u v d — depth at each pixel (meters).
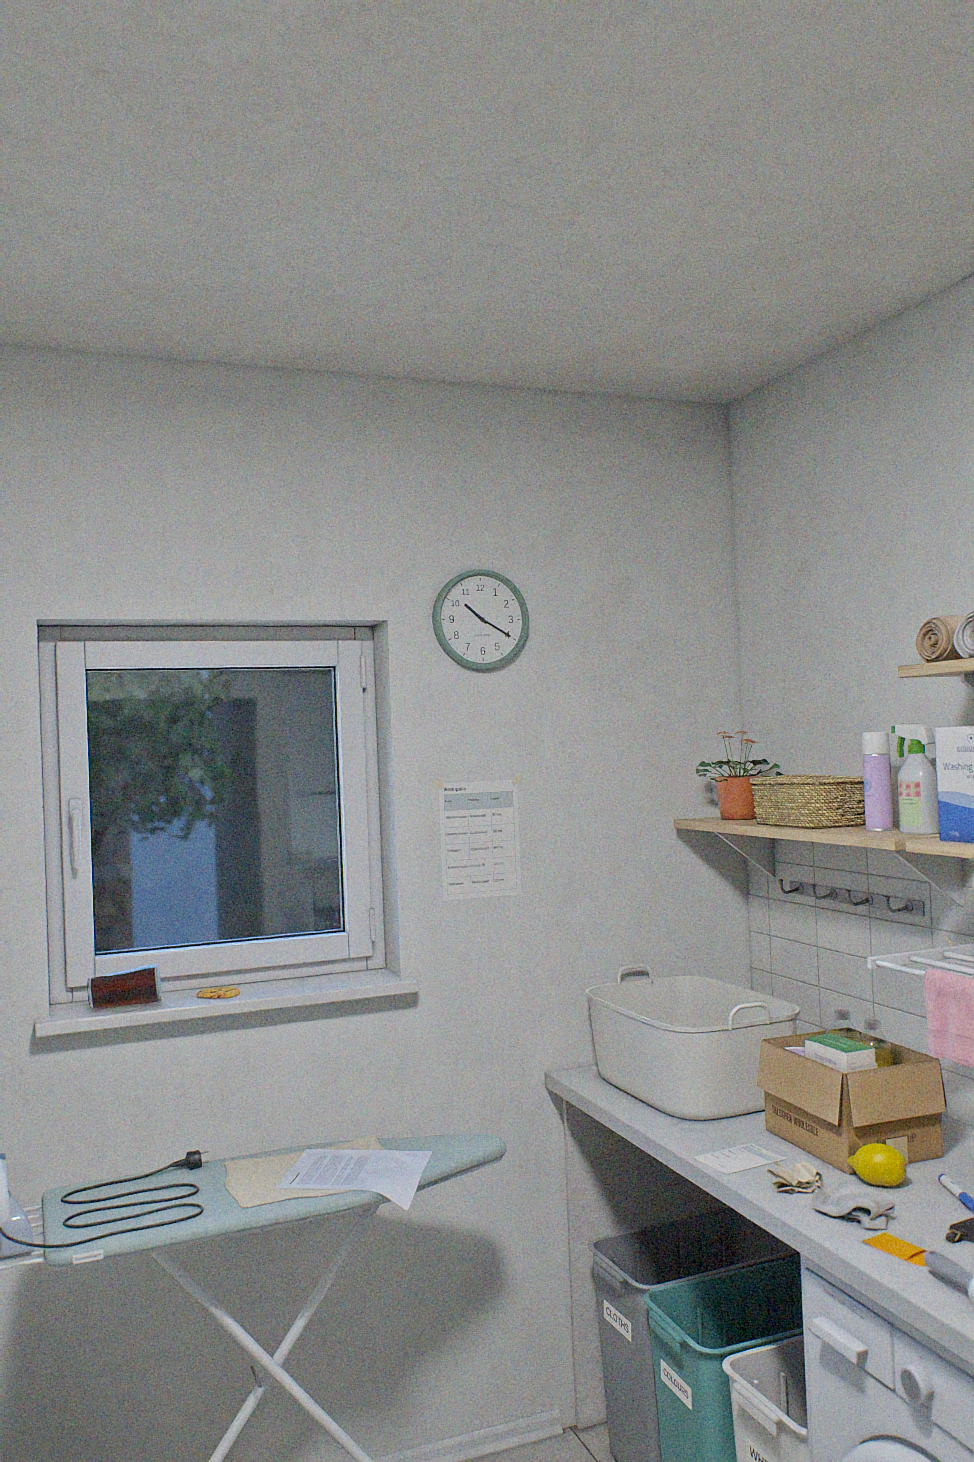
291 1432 2.640
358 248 2.080
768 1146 2.305
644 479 3.046
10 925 2.460
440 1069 2.794
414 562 2.810
